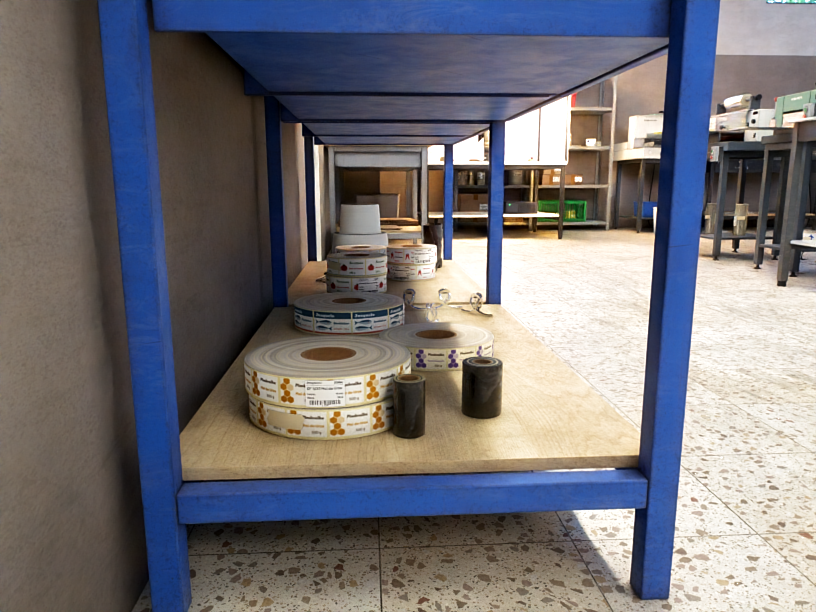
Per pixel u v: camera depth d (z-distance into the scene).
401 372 0.980
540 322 2.608
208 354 1.277
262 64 0.974
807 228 7.902
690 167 0.761
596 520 1.079
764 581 0.913
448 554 0.981
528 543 1.010
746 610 0.852
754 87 7.833
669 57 0.766
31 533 0.604
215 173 1.358
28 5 0.612
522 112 1.625
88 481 0.727
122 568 0.823
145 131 0.714
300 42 0.822
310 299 1.693
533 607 0.858
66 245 0.682
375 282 2.114
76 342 0.703
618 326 2.533
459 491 0.824
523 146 7.232
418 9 0.744
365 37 0.794
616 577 0.923
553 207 7.957
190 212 1.162
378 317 1.567
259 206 1.906
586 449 0.891
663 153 0.785
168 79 1.044
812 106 3.641
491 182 1.887
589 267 4.296
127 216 0.729
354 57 0.921
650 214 7.353
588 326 2.534
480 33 0.754
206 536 1.032
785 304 2.985
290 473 0.846
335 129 2.160
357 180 6.811
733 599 0.874
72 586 0.685
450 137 2.548
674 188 0.764
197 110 1.221
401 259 2.401
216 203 1.363
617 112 7.783
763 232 4.153
